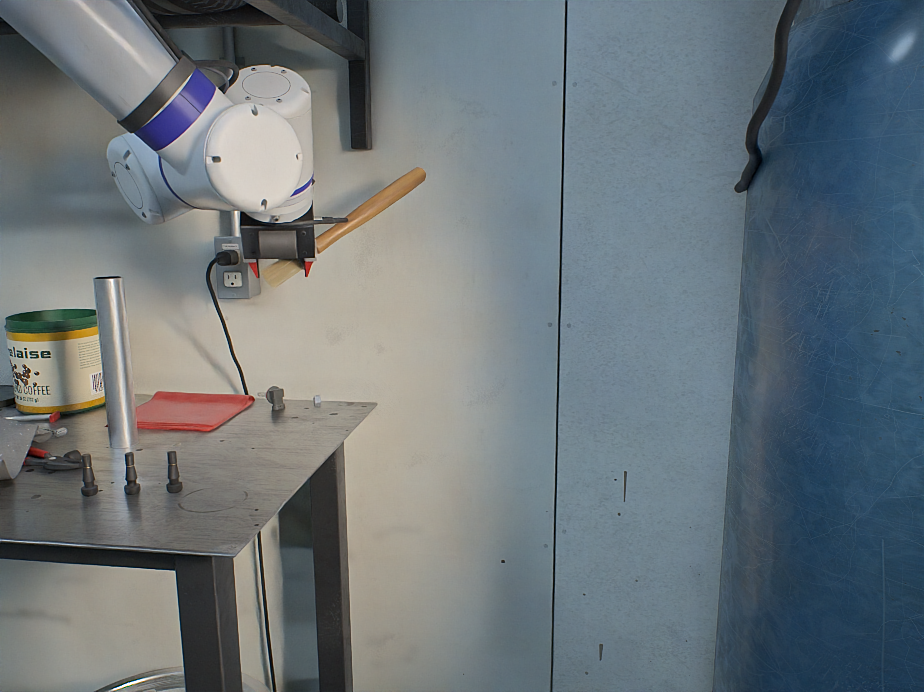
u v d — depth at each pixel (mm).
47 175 1425
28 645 1645
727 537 944
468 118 1297
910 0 665
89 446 1153
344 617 1388
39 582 1608
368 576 1496
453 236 1340
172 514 908
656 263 1301
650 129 1260
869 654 743
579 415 1372
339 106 1323
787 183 774
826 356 742
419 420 1417
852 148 697
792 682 817
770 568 835
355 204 1354
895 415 696
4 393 1417
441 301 1367
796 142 758
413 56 1290
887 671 734
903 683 726
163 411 1315
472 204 1325
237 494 967
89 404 1339
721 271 1288
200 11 1042
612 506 1398
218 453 1119
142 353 1470
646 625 1435
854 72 689
